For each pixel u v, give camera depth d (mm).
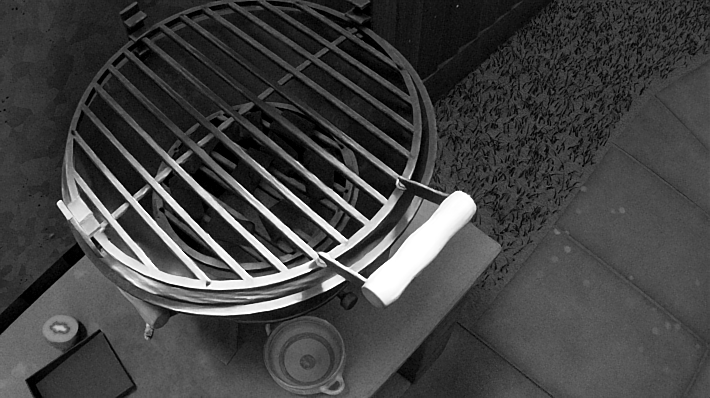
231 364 715
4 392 672
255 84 633
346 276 408
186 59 602
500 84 1630
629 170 1500
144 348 723
